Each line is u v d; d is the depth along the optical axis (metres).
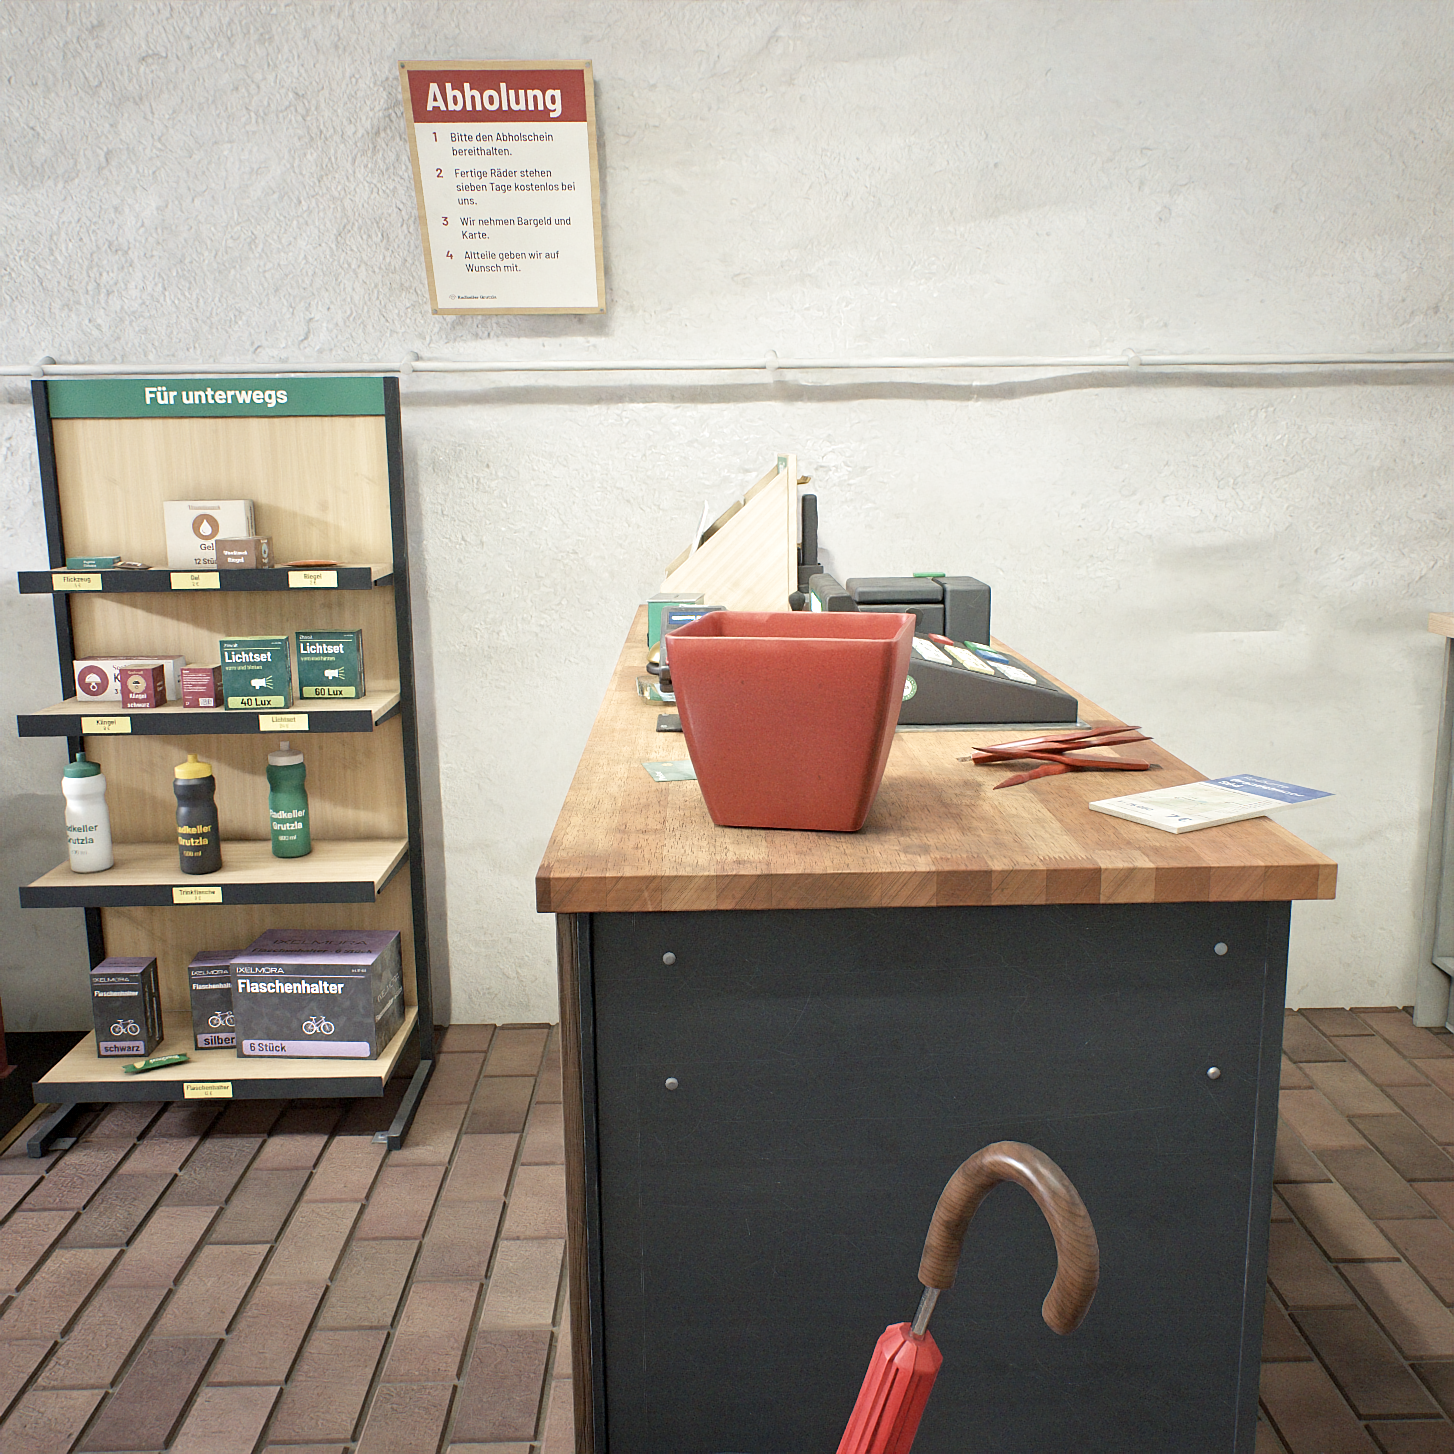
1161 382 2.852
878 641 1.130
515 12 2.417
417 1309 2.158
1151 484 2.961
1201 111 2.578
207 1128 2.742
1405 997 3.265
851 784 1.176
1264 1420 1.905
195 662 2.813
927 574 2.096
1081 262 2.732
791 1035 1.141
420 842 2.876
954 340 2.813
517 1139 2.685
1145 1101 1.159
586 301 2.710
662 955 1.126
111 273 2.707
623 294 2.752
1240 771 3.164
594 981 1.129
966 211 2.673
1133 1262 1.186
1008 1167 0.873
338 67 2.480
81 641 2.800
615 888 1.093
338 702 2.701
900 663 1.193
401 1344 2.074
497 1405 1.941
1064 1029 1.146
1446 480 2.970
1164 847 1.149
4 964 3.175
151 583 2.582
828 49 2.472
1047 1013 1.143
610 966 1.126
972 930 1.128
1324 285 2.769
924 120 2.557
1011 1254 1.183
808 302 2.774
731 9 2.422
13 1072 2.996
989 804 1.290
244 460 2.741
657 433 2.896
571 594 3.015
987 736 1.587
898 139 2.579
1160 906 1.128
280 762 2.714
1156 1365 1.205
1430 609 3.079
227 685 2.619
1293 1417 1.901
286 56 2.471
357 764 2.860
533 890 3.178
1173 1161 1.170
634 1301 1.182
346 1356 2.049
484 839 3.161
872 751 1.162
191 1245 2.338
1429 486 2.973
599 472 2.928
